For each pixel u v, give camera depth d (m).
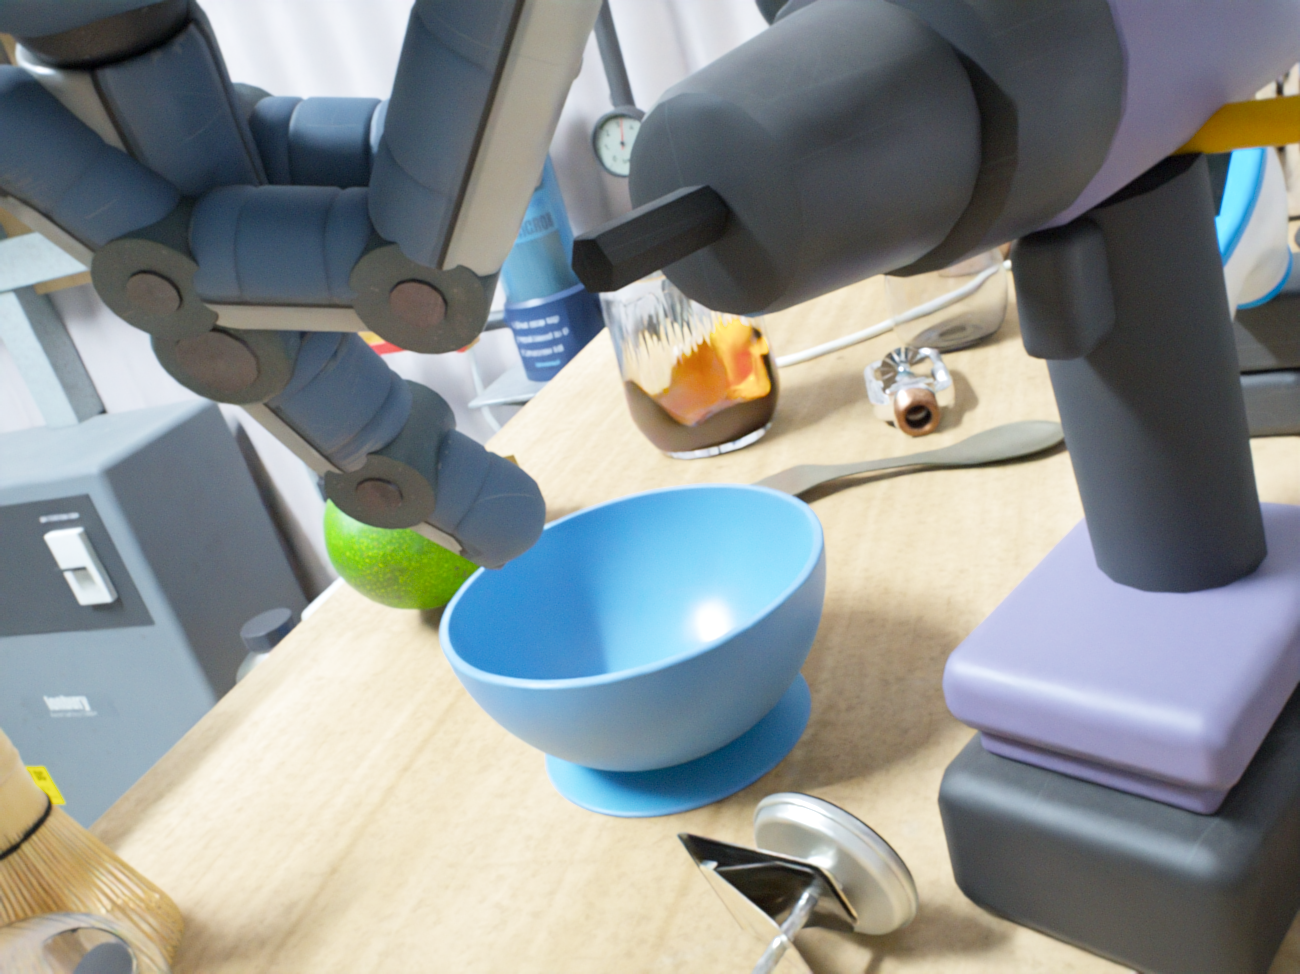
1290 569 0.258
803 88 0.144
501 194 0.110
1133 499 0.251
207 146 0.122
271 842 0.393
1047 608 0.270
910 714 0.363
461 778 0.397
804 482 0.523
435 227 0.112
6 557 1.487
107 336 1.611
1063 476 0.479
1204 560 0.255
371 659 0.497
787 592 0.328
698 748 0.338
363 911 0.347
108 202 0.117
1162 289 0.222
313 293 0.120
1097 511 0.262
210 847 0.400
